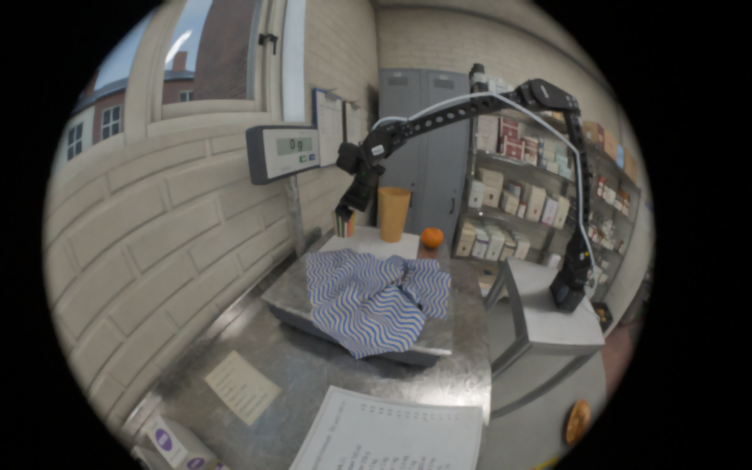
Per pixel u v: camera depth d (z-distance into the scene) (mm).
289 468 125
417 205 1200
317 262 457
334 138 710
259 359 316
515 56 515
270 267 533
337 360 327
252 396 239
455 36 672
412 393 254
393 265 349
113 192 117
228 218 373
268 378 281
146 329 185
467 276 526
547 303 291
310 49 417
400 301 311
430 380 271
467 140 869
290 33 355
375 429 199
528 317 277
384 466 133
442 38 735
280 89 497
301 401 247
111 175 105
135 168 148
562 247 1088
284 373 295
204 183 295
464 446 133
